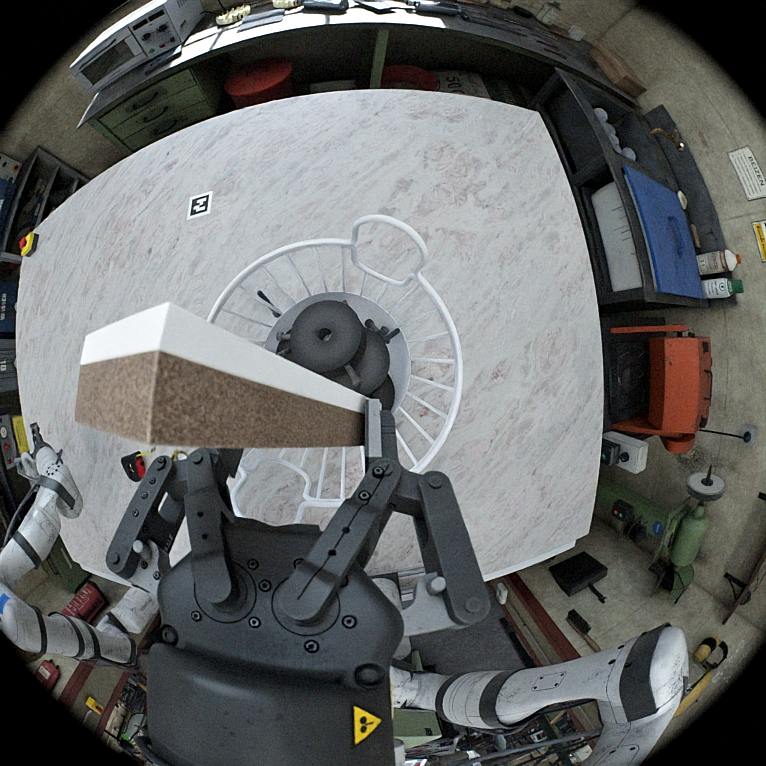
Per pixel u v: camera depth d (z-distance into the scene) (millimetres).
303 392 93
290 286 545
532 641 921
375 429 128
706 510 667
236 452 130
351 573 79
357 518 89
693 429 585
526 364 613
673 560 632
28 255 381
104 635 209
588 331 627
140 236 485
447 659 1712
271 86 715
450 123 540
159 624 866
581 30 378
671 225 573
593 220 784
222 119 472
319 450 582
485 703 165
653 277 605
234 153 493
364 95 508
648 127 564
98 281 477
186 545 566
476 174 561
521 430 627
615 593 857
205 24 305
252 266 290
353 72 1060
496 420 617
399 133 532
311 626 63
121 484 532
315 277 549
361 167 534
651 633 105
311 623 64
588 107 529
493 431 619
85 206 432
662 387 693
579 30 372
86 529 520
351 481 595
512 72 984
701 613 393
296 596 64
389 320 540
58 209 402
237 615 62
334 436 115
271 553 81
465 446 615
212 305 530
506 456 629
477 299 588
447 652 1697
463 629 1674
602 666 112
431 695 267
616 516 1031
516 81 1065
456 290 581
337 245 306
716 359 673
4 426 513
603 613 778
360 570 82
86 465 511
